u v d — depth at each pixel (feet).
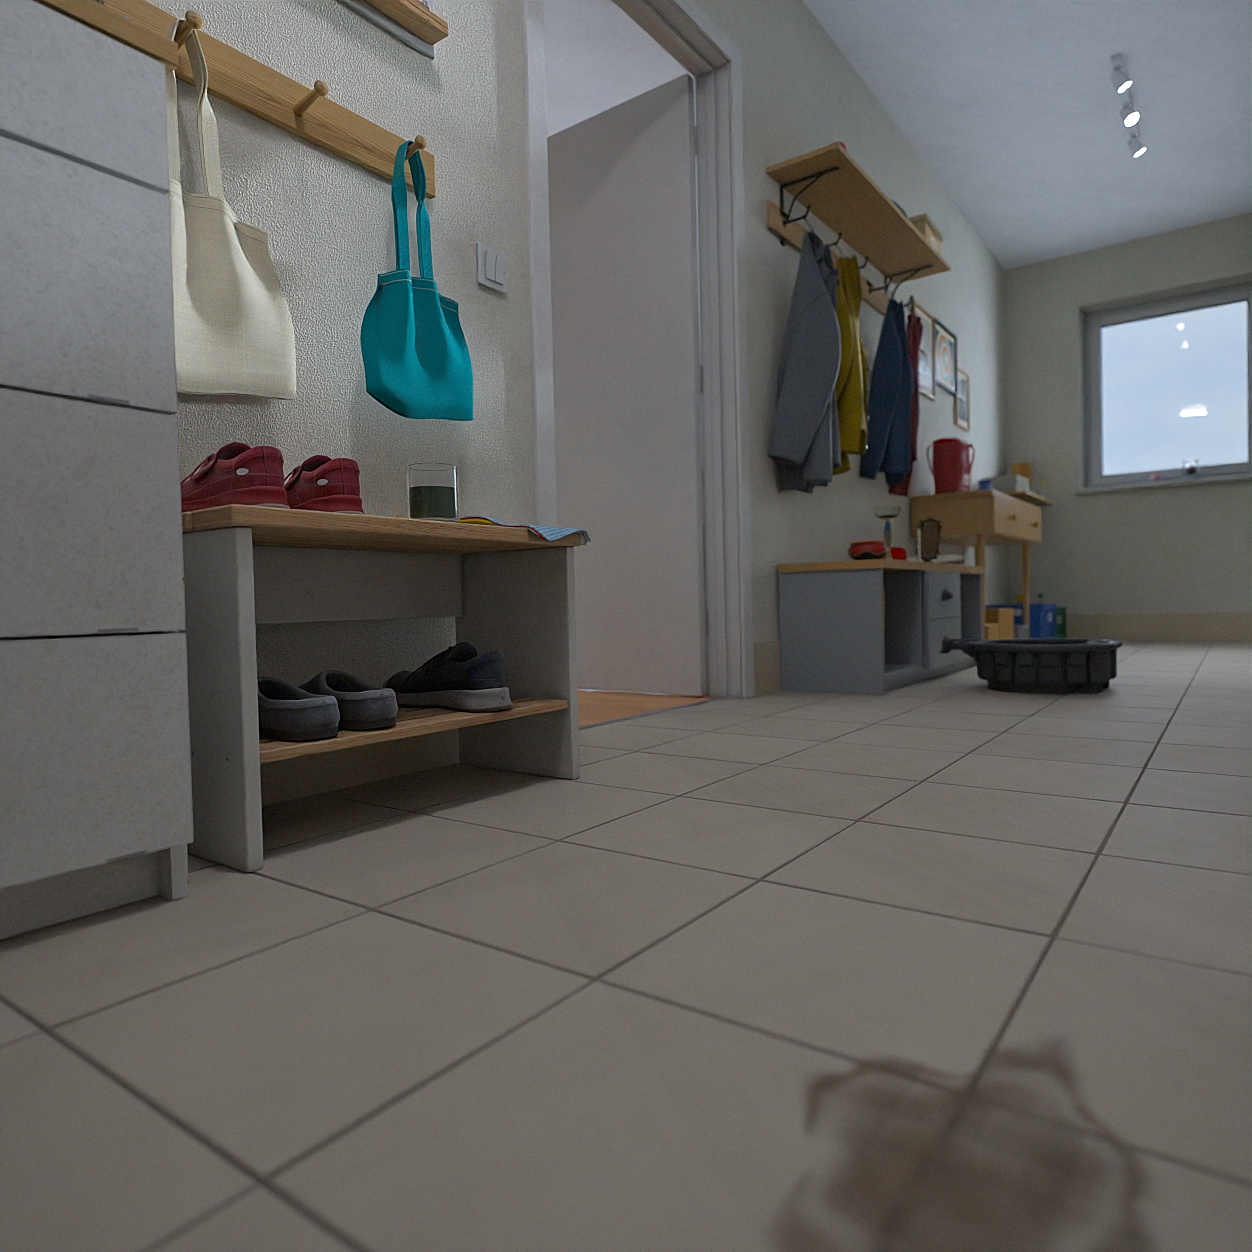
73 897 2.921
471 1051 1.997
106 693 2.858
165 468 3.017
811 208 10.377
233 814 3.429
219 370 4.117
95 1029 2.144
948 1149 1.595
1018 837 3.633
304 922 2.843
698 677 9.100
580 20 10.576
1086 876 3.135
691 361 9.016
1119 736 6.086
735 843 3.645
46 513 2.716
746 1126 1.686
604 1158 1.599
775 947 2.550
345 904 3.008
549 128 12.963
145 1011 2.235
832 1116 1.712
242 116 4.513
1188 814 3.951
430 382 5.212
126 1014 2.221
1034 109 12.760
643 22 8.153
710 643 9.168
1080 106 12.710
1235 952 2.438
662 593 9.338
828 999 2.211
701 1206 1.466
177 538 3.050
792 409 9.230
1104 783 4.613
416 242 5.462
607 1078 1.867
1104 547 18.101
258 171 4.585
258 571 4.381
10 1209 1.500
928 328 14.303
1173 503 17.341
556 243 10.063
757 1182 1.523
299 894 3.127
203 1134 1.704
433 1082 1.869
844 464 10.464
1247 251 16.484
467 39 5.831
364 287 5.137
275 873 3.378
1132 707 7.580
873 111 12.287
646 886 3.122
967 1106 1.728
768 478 9.512
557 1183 1.533
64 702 2.756
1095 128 13.324
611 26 10.700
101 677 2.845
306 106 4.659
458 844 3.729
